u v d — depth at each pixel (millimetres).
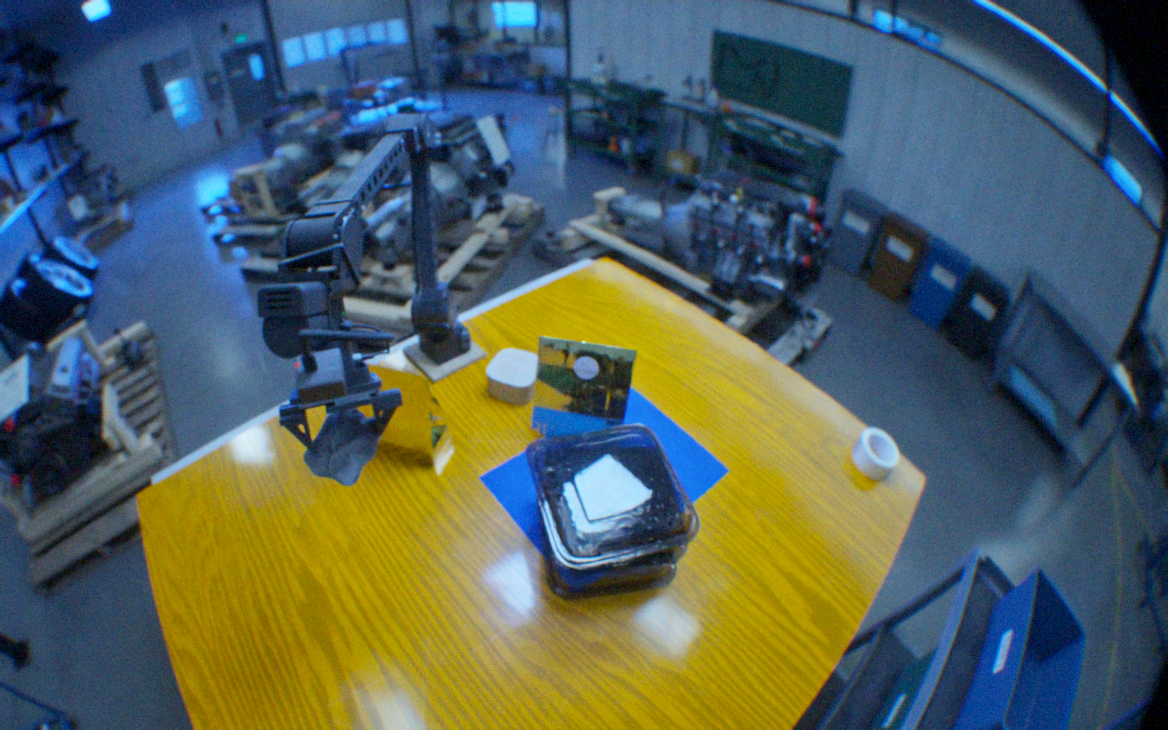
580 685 616
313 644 692
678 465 870
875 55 1744
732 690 566
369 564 791
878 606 1220
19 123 3093
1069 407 1307
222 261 3611
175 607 738
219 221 4413
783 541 723
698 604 676
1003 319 1801
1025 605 321
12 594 1516
